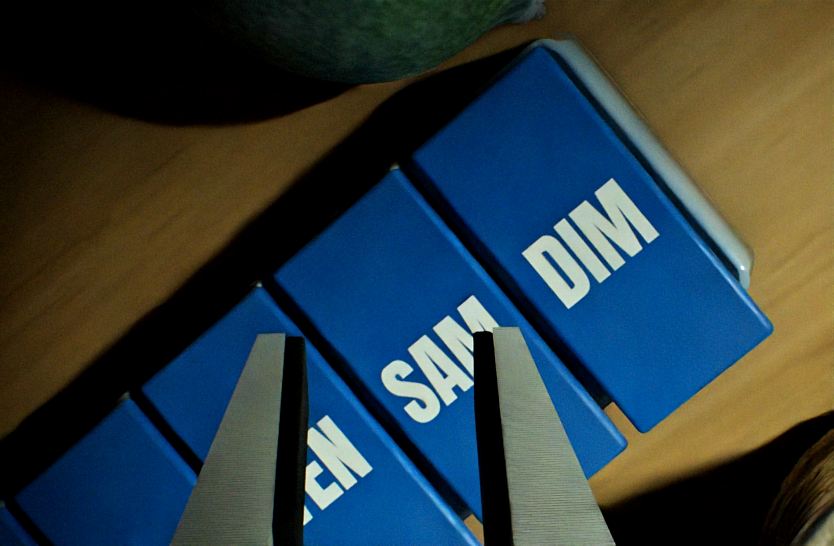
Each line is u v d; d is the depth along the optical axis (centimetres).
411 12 29.4
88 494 33.1
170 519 33.0
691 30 33.2
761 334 31.2
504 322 31.7
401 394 32.1
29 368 35.7
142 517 33.0
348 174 34.3
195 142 34.5
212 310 35.1
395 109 34.0
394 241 31.6
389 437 32.4
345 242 31.7
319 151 34.3
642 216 31.1
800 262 33.7
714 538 34.8
